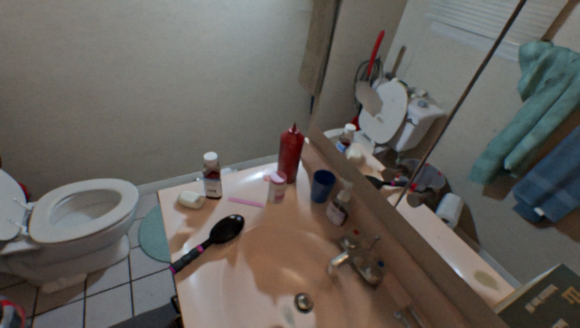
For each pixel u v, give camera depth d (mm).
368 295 678
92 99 1314
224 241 710
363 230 802
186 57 1383
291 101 1892
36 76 1158
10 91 1151
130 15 1166
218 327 587
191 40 1341
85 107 1324
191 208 804
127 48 1241
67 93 1251
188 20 1278
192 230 761
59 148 1395
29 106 1217
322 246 770
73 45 1145
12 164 1344
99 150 1498
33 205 1213
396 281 715
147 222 1656
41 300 1284
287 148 832
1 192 1084
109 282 1380
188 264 661
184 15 1257
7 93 1151
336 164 887
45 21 1058
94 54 1199
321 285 797
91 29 1138
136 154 1617
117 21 1159
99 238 1192
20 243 1103
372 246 708
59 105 1268
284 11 1455
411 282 671
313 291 802
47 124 1297
